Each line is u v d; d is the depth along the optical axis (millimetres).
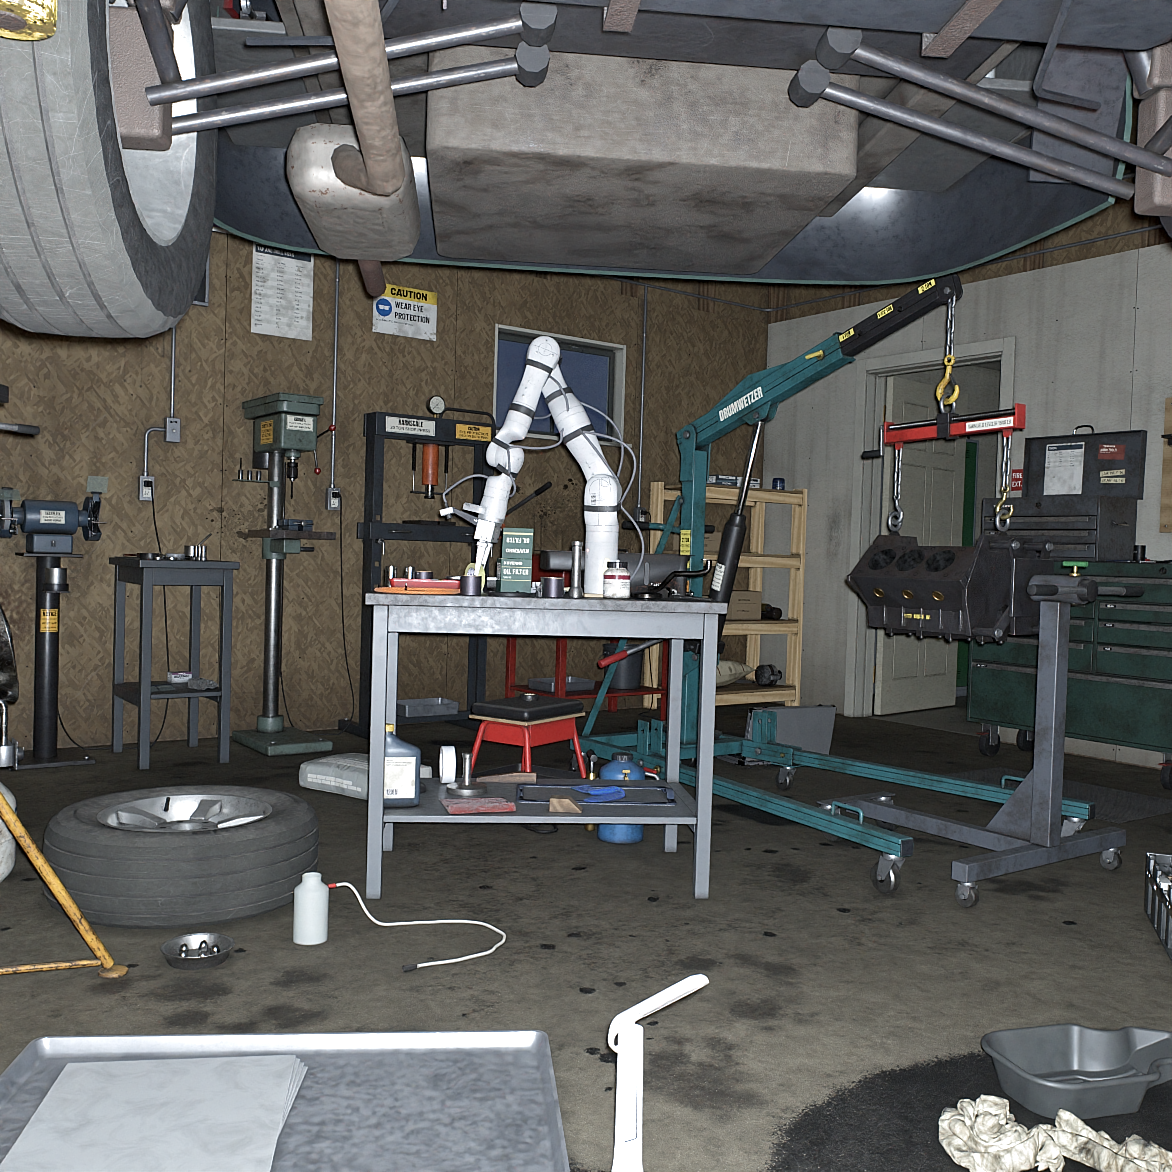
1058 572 5122
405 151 1943
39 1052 1991
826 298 6885
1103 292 5482
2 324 4728
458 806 3006
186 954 2455
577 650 6535
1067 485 5547
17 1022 2138
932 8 1206
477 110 1790
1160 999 2431
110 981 2350
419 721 5593
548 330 6326
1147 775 5098
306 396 4994
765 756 4545
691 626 3021
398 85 1554
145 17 1311
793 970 2536
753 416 4184
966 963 2615
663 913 2912
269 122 2316
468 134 1790
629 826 3594
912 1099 1942
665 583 3130
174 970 2421
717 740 4639
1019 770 5123
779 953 2642
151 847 2633
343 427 5636
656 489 6746
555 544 6414
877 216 2707
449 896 2998
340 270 5592
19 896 2886
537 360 3130
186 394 5181
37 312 1408
